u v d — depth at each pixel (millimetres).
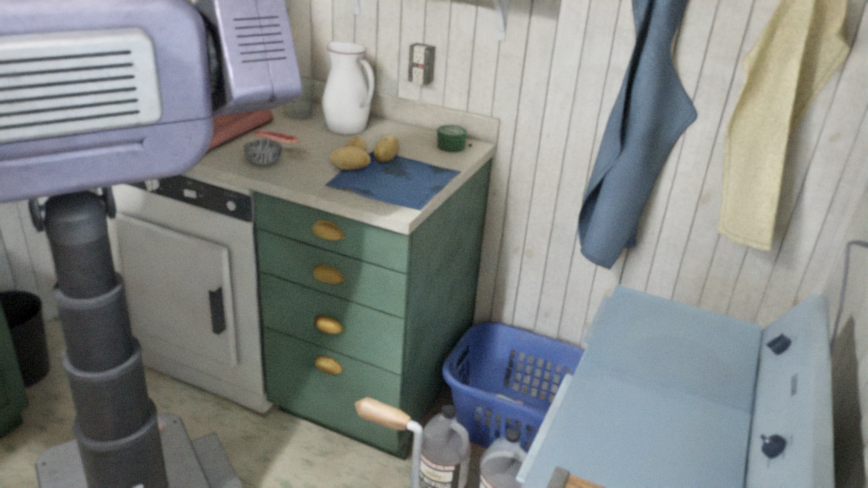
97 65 1133
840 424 1499
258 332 2305
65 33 1124
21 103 1102
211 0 1289
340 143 2238
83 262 1364
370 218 1870
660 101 1991
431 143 2287
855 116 1875
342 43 2279
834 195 1983
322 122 2380
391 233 1902
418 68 2281
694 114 2038
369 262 1984
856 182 1935
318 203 1921
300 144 2211
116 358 1484
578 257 2391
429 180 2047
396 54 2349
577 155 2239
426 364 2304
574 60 2116
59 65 1106
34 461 2262
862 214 1886
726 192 2074
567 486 924
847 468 1359
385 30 2328
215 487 2009
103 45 1126
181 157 1320
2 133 1107
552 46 2127
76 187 1250
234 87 1296
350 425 2303
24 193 1209
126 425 1556
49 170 1212
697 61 1977
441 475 2179
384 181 2022
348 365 2187
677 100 2026
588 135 2196
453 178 2073
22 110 1107
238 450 2356
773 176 1896
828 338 1438
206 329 2353
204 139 1329
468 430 2420
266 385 2393
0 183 1182
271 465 2312
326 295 2099
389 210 1877
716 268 2209
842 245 1998
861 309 1607
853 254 1852
